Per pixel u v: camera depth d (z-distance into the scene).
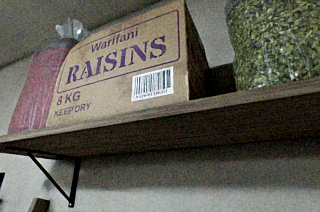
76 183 0.747
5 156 1.011
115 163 0.710
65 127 0.434
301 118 0.349
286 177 0.483
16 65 1.327
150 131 0.423
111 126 0.389
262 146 0.530
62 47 0.686
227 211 0.511
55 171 0.822
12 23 1.041
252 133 0.443
